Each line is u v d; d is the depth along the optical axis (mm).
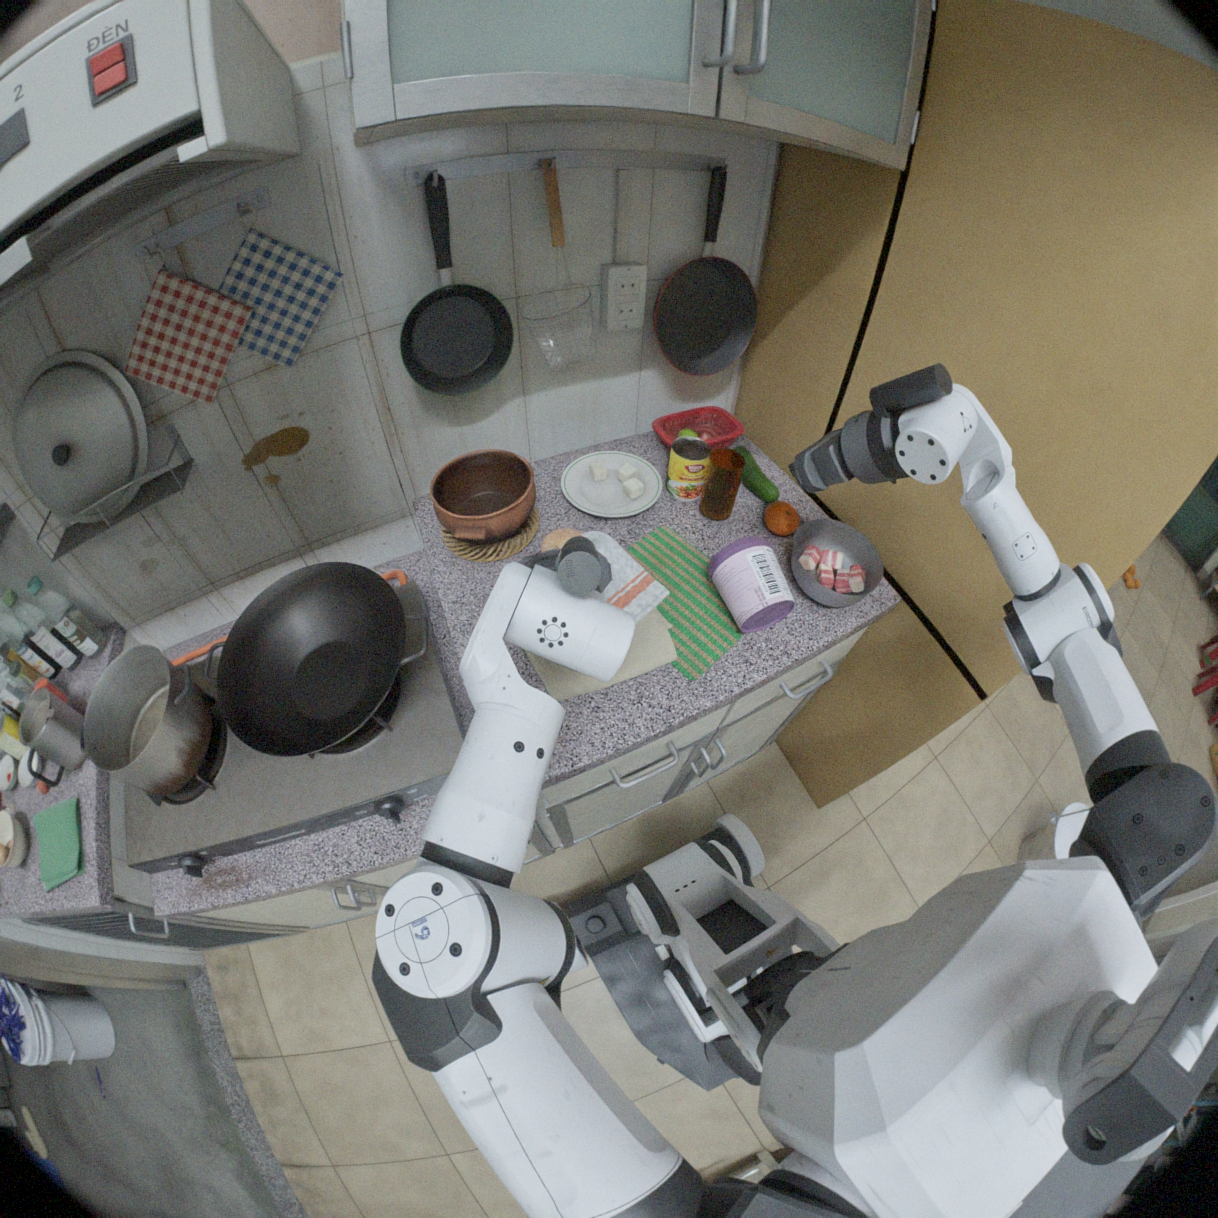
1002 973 141
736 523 890
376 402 737
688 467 857
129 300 382
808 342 825
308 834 612
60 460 391
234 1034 738
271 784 602
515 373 822
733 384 1068
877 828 1265
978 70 249
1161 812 158
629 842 1277
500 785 295
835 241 651
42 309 286
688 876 689
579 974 1031
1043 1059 84
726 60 247
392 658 664
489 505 863
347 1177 500
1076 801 1201
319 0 220
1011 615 416
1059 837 938
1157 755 196
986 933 172
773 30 245
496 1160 116
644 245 721
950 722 771
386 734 674
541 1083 152
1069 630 347
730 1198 92
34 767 459
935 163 407
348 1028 851
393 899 219
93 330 370
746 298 847
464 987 182
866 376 732
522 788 303
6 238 126
